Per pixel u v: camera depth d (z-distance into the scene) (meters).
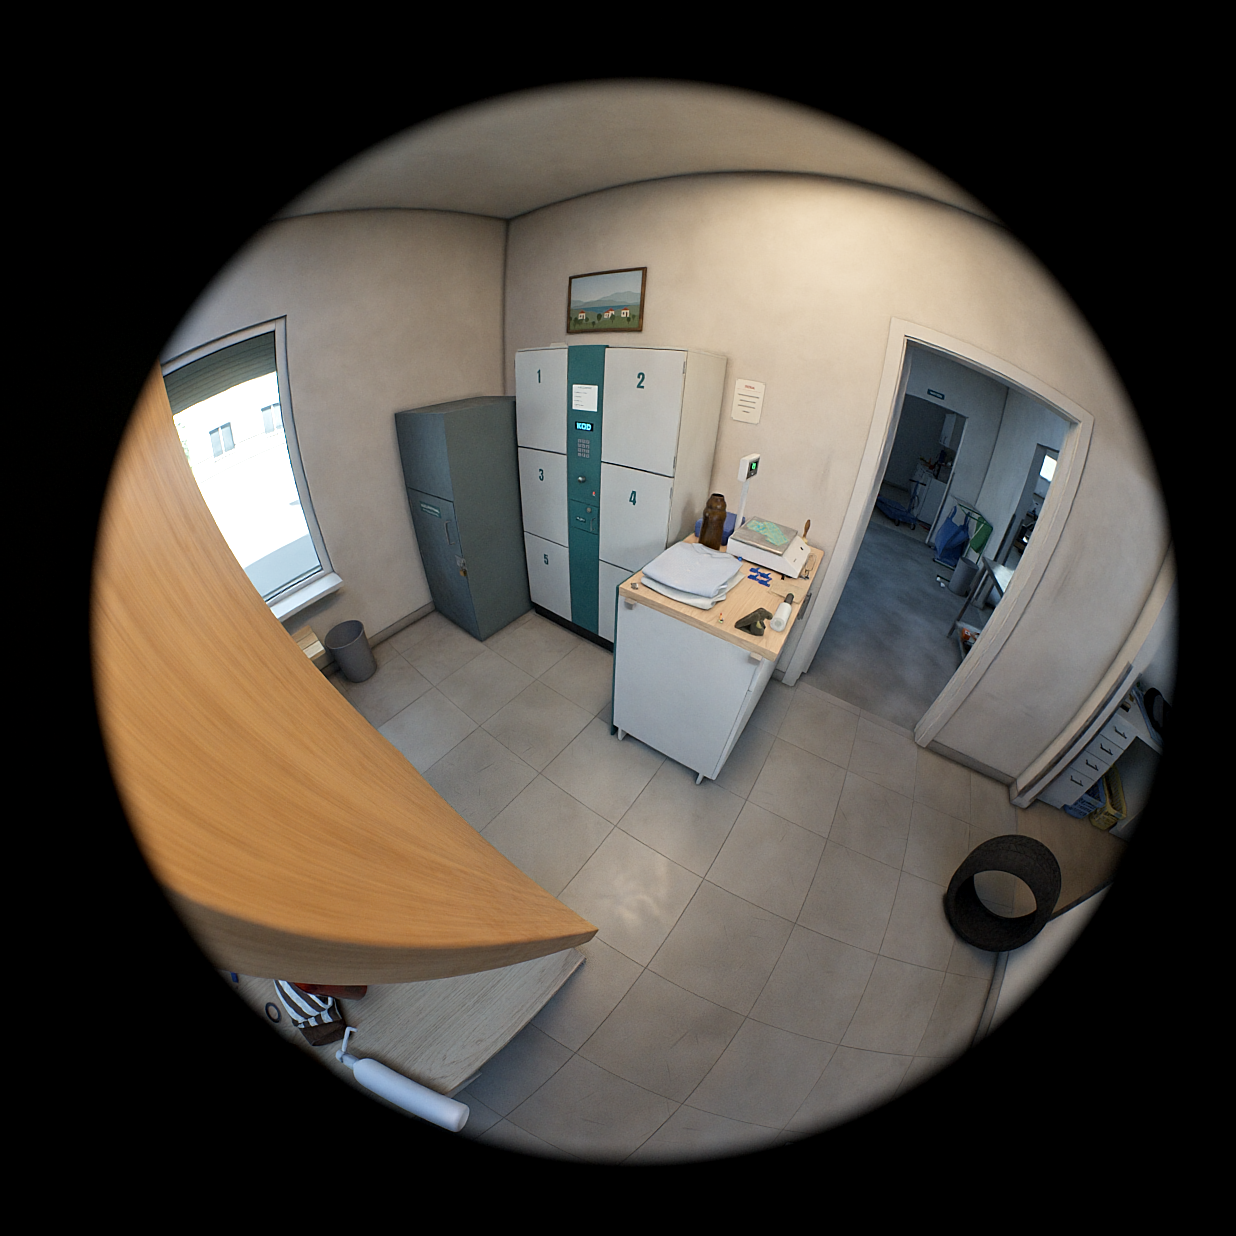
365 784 0.244
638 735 1.790
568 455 1.804
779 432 1.602
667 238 1.289
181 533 0.133
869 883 1.273
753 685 1.242
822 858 1.402
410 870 0.164
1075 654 1.069
